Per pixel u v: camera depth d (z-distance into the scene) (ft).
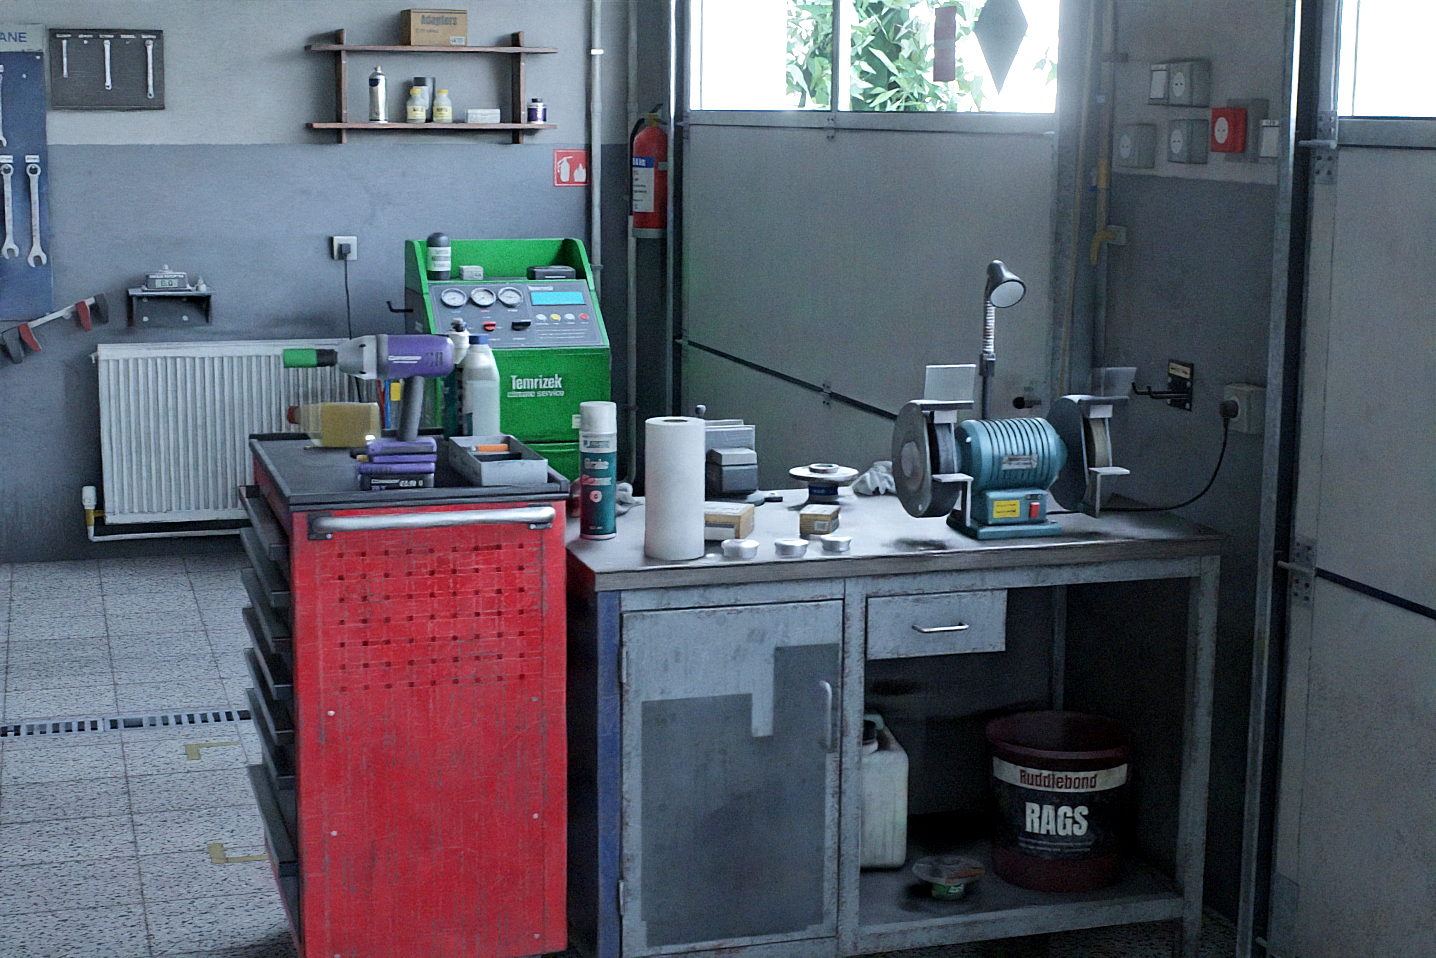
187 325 25.702
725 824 12.572
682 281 25.776
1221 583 14.488
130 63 24.989
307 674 11.798
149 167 25.313
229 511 25.807
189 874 15.255
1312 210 12.891
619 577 12.110
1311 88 12.893
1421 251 11.881
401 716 11.996
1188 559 13.203
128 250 25.397
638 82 26.868
